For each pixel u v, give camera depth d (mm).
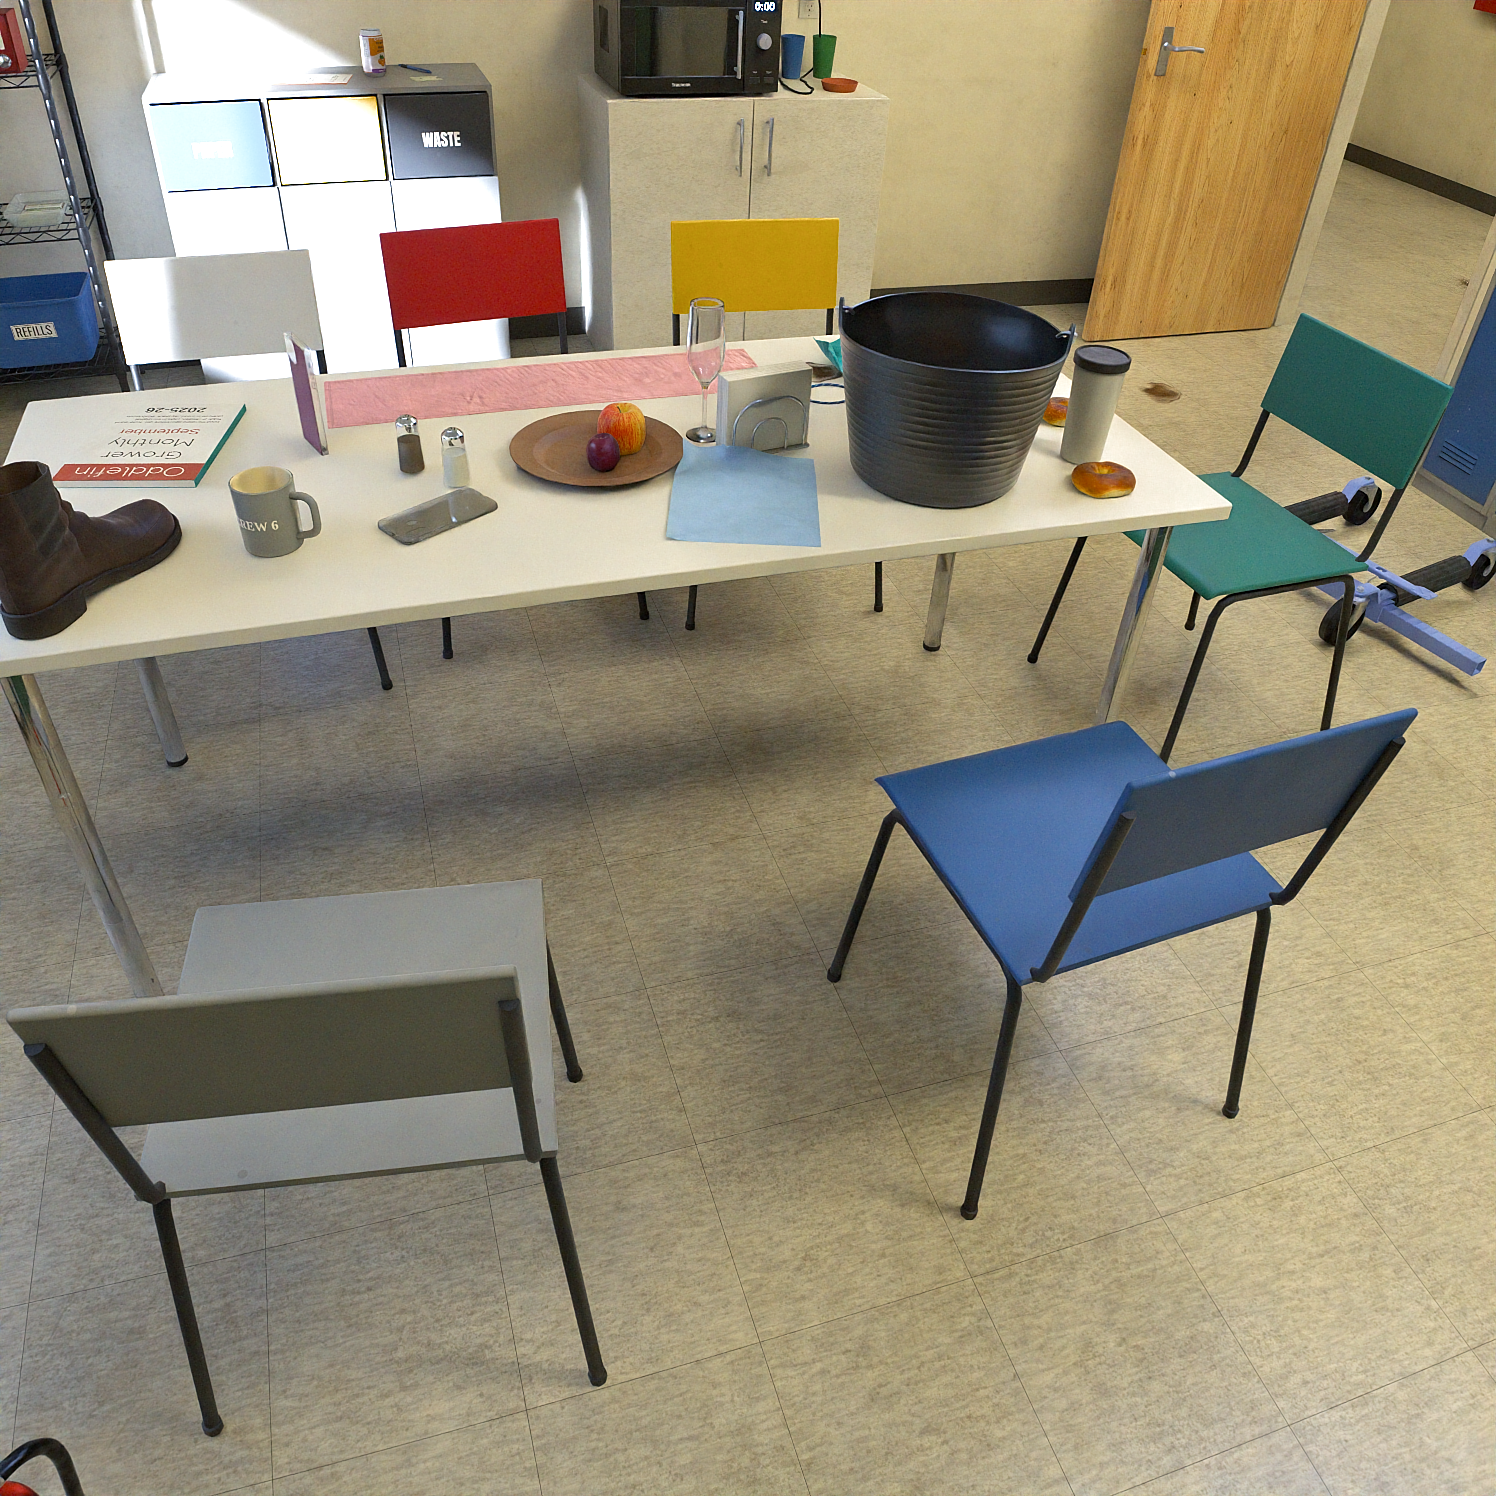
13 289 3533
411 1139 1233
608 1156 1718
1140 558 1919
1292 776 1298
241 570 1534
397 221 3476
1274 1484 1399
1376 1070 1892
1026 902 1539
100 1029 928
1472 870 2273
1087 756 1770
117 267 2314
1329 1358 1523
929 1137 1767
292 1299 1528
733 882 2163
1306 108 4135
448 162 3421
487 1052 1051
